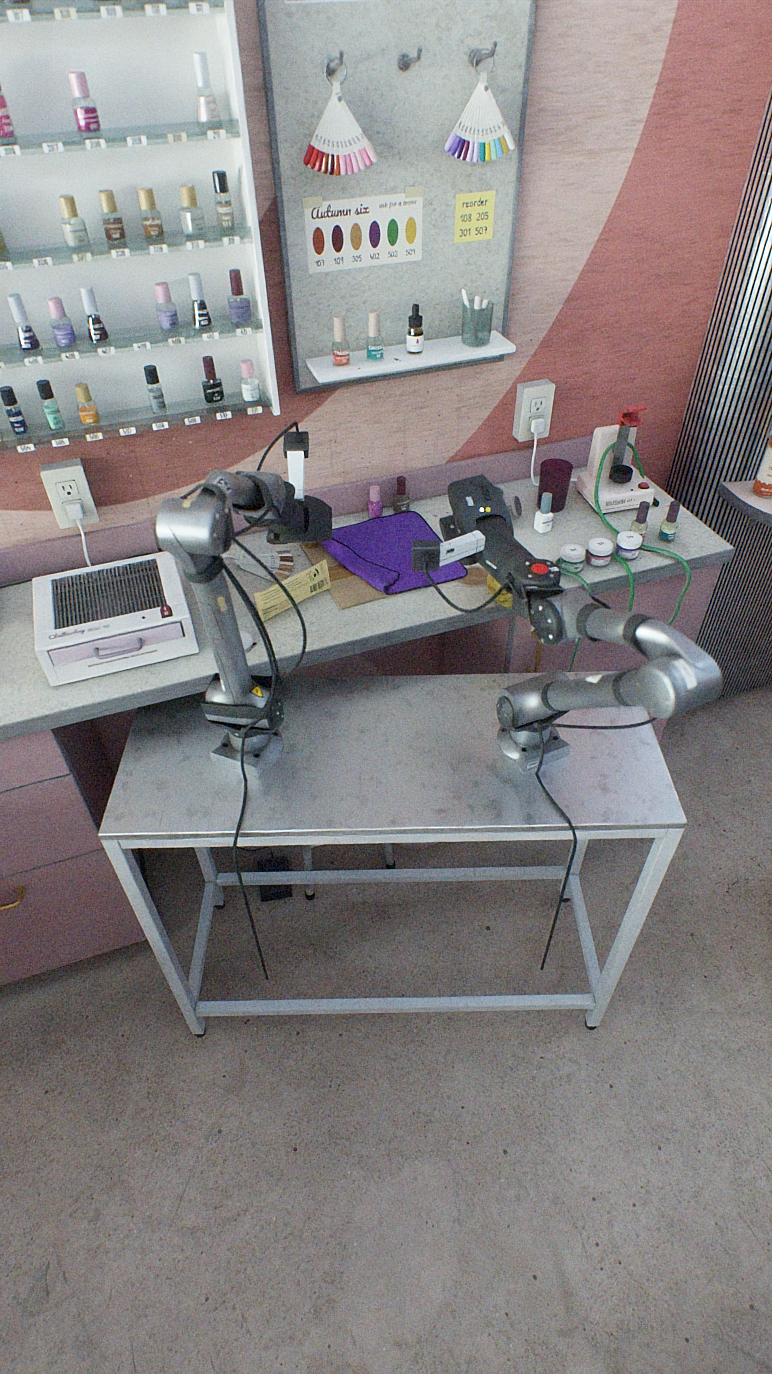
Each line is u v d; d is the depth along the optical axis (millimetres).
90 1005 1766
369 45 1146
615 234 1479
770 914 1899
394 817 1182
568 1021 1719
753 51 1346
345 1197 1484
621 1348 1317
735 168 1474
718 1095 1603
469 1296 1372
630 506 1640
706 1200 1470
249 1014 1629
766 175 1451
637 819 1171
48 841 1451
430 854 2044
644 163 1410
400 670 1966
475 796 1209
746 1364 1299
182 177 1174
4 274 1178
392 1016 1735
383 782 1232
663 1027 1706
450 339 1478
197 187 1189
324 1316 1355
